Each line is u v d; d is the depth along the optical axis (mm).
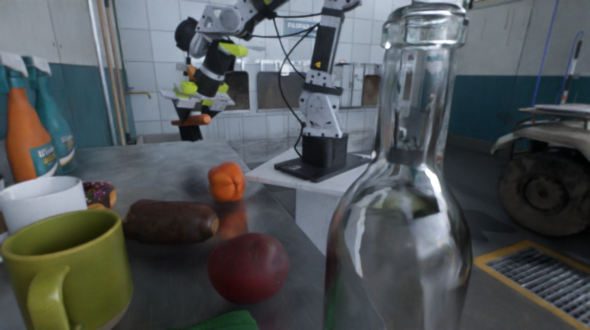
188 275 348
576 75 3148
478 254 1829
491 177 3234
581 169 1805
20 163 522
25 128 527
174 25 2880
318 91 583
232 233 441
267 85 3400
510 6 3672
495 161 3850
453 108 4563
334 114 602
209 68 644
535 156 2017
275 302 309
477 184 3018
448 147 4573
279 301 310
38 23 916
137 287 328
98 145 1469
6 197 352
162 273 351
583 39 3068
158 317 288
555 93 3339
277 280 290
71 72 1180
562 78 3265
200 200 554
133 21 2737
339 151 628
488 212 2398
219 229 452
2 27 706
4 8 725
